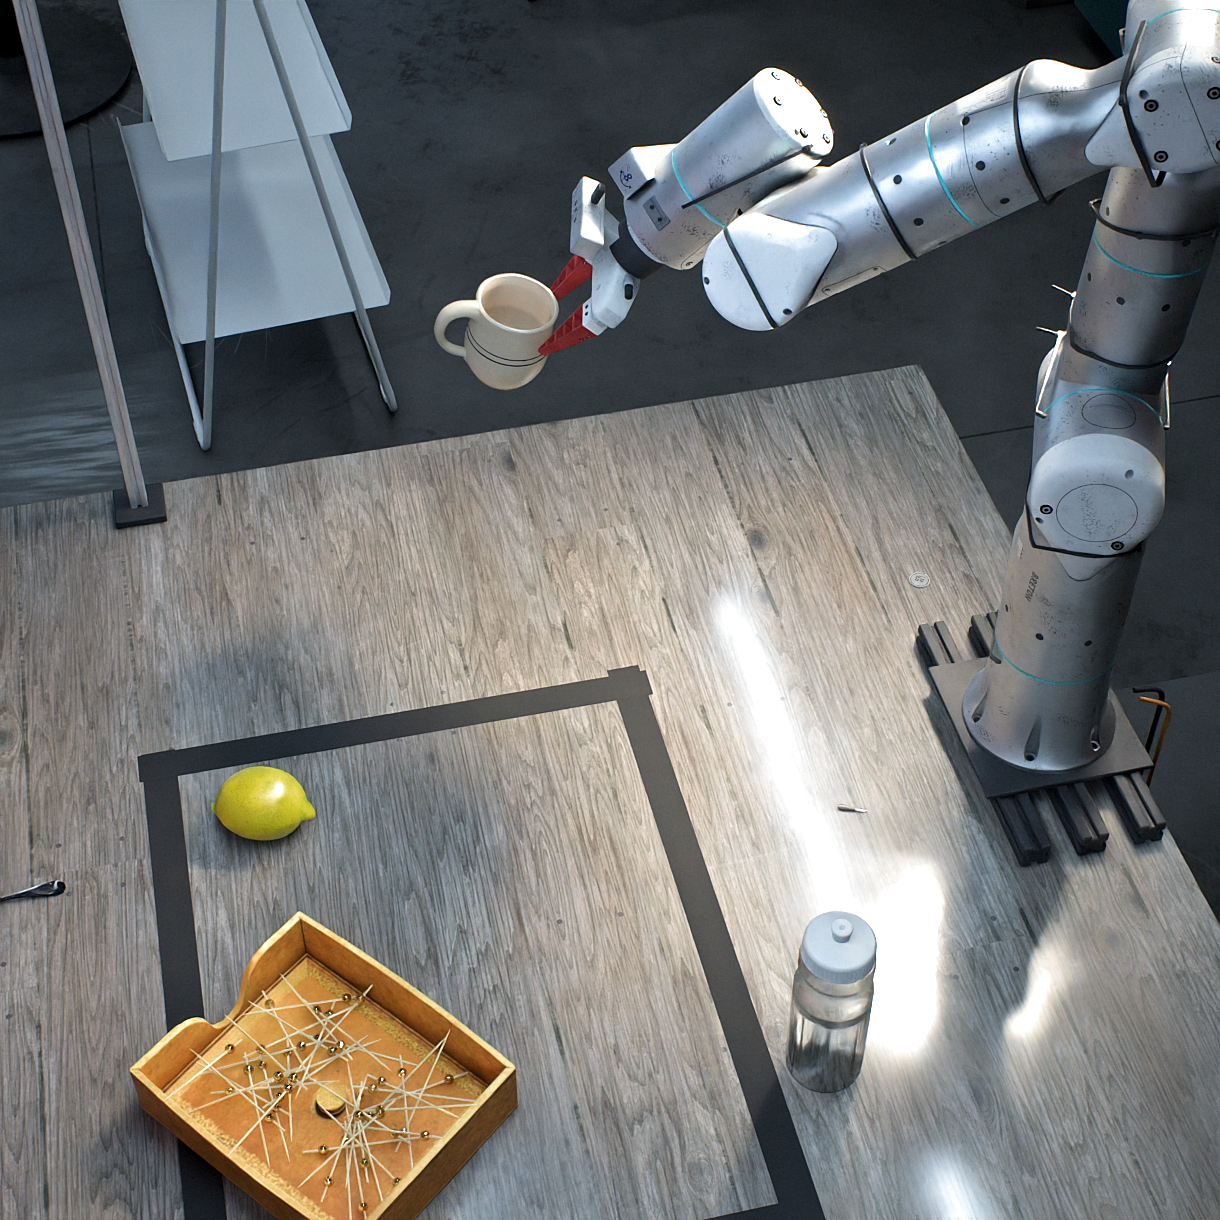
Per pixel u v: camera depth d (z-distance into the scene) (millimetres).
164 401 3876
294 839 2102
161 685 2250
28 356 3972
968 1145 1857
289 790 2068
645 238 1931
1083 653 2004
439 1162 1794
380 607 2331
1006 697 2086
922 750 2179
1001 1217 1809
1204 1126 1870
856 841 2096
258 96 3456
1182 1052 1923
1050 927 2021
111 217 4288
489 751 2182
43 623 2317
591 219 1948
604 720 2211
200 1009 1962
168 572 2372
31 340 4006
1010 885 2056
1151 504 1834
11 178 4388
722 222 1908
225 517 2436
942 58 4694
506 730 2202
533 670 2262
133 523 2420
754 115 1839
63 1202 1825
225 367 3945
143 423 3833
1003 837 2098
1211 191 1701
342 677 2257
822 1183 1832
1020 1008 1957
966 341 3984
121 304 4083
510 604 2333
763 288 1773
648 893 2052
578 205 1965
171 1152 1858
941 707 2221
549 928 2024
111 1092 1901
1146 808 2089
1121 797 2102
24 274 4153
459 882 2063
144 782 2155
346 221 3833
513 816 2121
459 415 3843
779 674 2255
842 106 4561
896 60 4690
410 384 3906
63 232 4252
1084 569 1910
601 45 4745
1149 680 3370
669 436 2531
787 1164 1845
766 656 2274
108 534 2417
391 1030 1926
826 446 2516
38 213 4299
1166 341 1820
